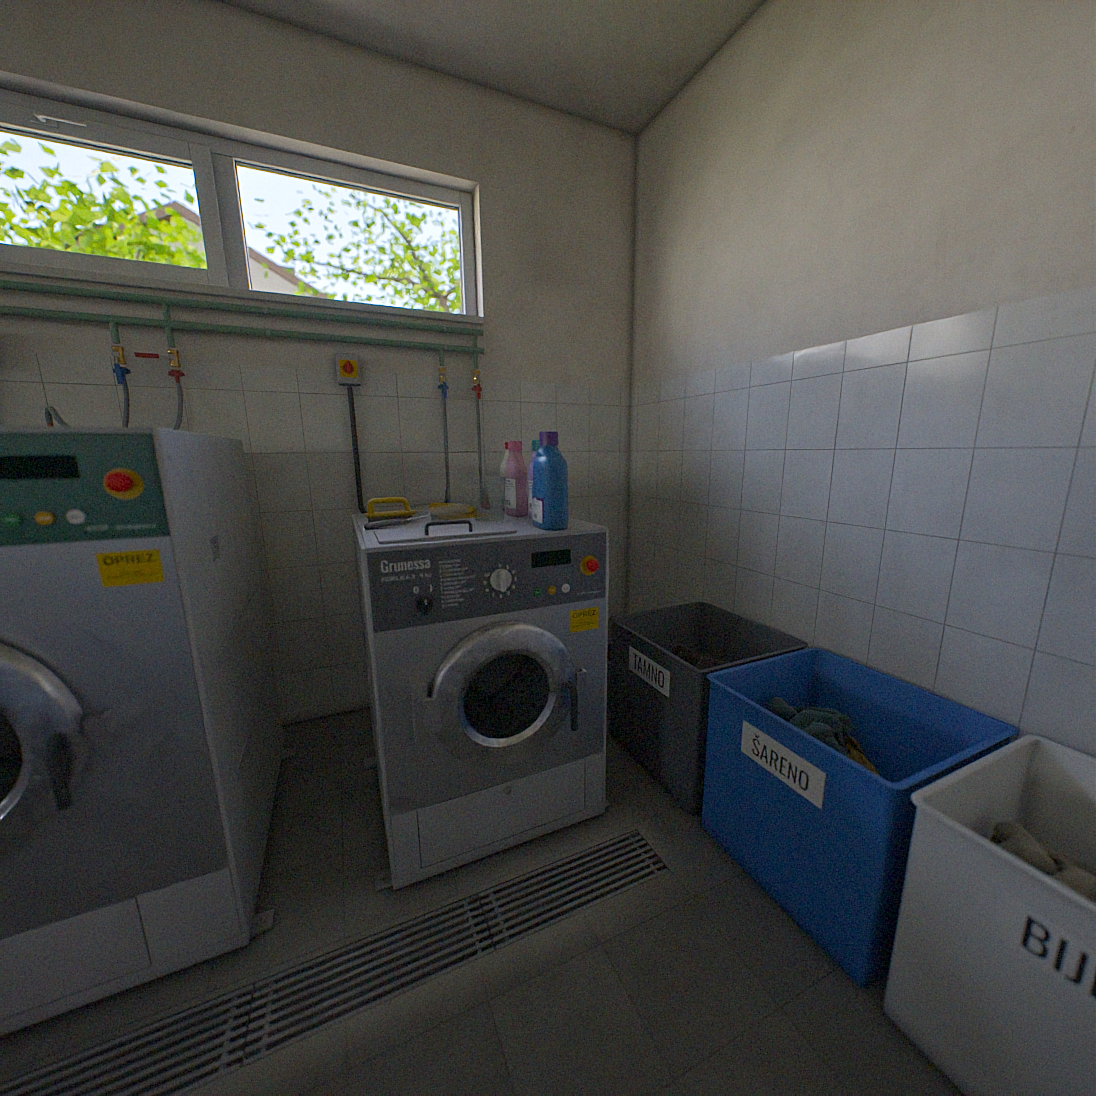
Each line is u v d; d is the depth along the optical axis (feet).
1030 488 3.851
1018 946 2.719
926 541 4.574
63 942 3.400
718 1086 3.109
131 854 3.482
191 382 6.072
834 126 4.999
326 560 7.126
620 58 6.382
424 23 5.843
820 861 3.880
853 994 3.630
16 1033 3.419
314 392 6.665
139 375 5.847
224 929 3.857
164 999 3.627
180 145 5.812
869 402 4.936
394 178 6.881
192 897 3.711
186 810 3.582
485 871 4.717
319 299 6.436
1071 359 3.571
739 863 4.749
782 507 6.028
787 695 5.485
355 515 5.790
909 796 3.394
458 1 5.561
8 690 2.918
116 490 2.999
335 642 7.395
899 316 4.605
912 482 4.637
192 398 6.106
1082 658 3.667
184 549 3.365
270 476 6.625
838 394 5.229
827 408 5.359
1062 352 3.611
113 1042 3.366
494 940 4.052
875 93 4.615
